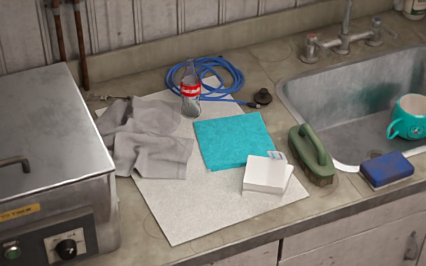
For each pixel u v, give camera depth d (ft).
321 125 7.051
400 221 6.109
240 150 5.836
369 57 6.811
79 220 4.680
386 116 7.236
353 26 7.191
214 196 5.506
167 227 5.281
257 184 5.343
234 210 5.407
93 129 4.843
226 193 5.530
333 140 6.973
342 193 5.564
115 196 4.835
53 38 6.112
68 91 5.126
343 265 6.193
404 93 7.261
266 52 6.862
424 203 6.086
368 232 6.015
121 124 6.012
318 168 5.539
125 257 5.098
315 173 5.543
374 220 5.939
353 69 6.773
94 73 6.420
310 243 5.773
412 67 7.079
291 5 6.933
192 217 5.353
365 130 7.082
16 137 4.777
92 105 6.276
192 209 5.409
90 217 4.703
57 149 4.700
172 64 6.710
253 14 6.817
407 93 7.273
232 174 5.676
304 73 6.623
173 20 6.491
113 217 4.916
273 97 6.384
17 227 4.582
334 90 6.837
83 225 4.725
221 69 6.664
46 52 6.155
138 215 5.379
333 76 6.722
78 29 5.978
